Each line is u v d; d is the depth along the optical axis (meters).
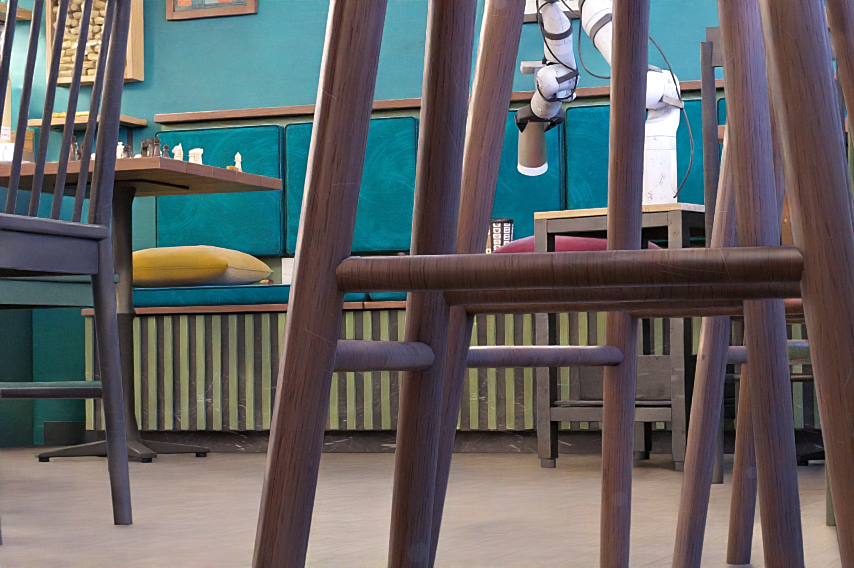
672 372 4.392
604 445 1.932
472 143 1.690
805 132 1.070
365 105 1.136
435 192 1.379
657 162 4.639
